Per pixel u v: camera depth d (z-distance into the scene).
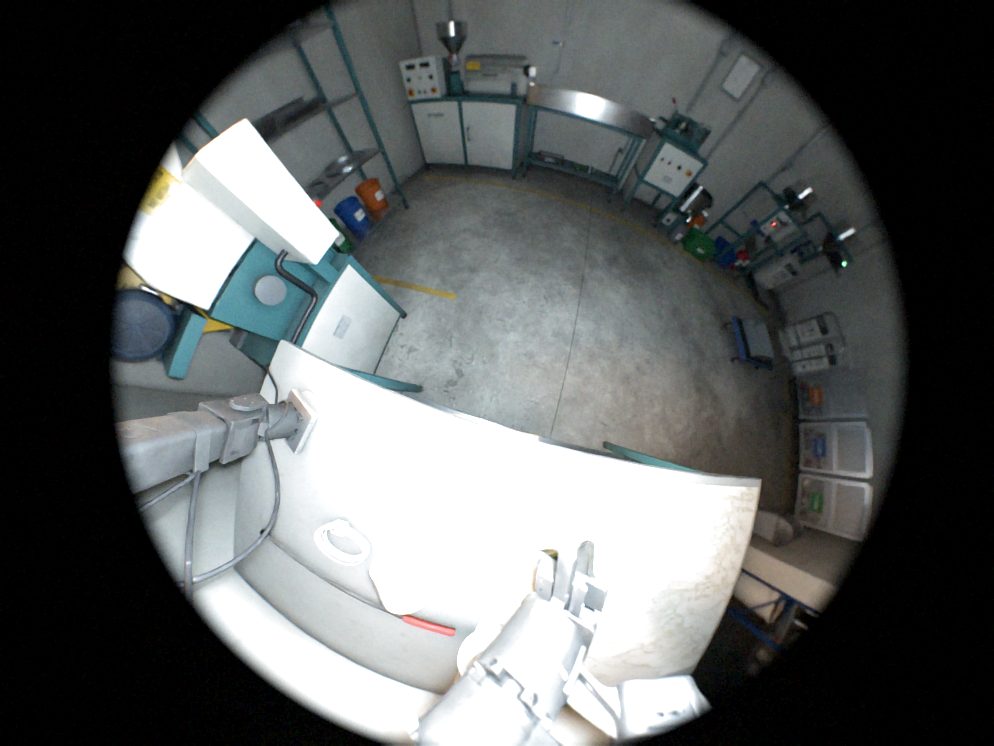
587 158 1.549
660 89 0.666
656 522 0.224
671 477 0.247
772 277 1.337
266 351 0.463
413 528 0.210
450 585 0.187
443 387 1.045
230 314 0.282
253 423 0.135
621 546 0.213
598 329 1.201
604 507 0.228
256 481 0.188
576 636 0.056
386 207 1.251
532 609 0.075
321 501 0.203
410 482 0.229
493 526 0.218
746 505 0.225
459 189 1.551
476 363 1.093
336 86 0.464
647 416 1.065
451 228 1.377
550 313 1.207
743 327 1.151
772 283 1.395
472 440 0.252
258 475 0.193
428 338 1.115
